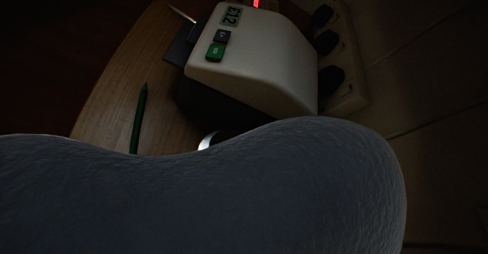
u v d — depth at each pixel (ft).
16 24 2.889
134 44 0.914
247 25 0.760
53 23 3.202
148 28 0.980
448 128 0.596
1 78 2.558
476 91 0.538
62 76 3.051
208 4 1.254
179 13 1.087
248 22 0.769
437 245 0.514
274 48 0.720
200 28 0.744
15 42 2.795
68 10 3.431
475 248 0.443
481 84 0.531
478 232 0.443
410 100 0.785
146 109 0.847
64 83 3.040
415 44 0.814
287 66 0.718
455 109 0.590
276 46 0.728
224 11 0.788
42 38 3.024
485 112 0.504
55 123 2.786
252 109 0.817
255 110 0.822
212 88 0.764
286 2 1.755
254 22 0.774
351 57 1.070
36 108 2.679
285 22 0.817
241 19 0.774
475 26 0.590
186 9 1.149
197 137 0.920
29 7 3.075
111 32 3.806
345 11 1.327
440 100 0.650
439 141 0.617
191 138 0.905
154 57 0.945
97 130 0.718
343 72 1.083
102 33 3.695
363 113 1.024
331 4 1.429
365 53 1.130
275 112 0.793
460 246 0.467
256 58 0.682
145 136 0.809
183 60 0.779
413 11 0.852
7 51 2.704
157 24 1.015
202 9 1.211
